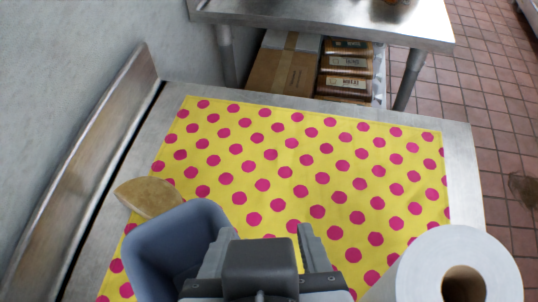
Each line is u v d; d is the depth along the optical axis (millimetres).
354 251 512
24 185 432
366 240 523
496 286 254
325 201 566
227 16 888
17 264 386
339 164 610
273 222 544
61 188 478
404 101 1054
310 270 196
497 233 1408
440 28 842
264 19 876
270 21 877
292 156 622
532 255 1324
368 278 485
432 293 255
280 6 894
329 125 665
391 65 2105
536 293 1212
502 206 1491
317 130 658
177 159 619
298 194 575
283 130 658
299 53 1456
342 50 1612
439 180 586
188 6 882
